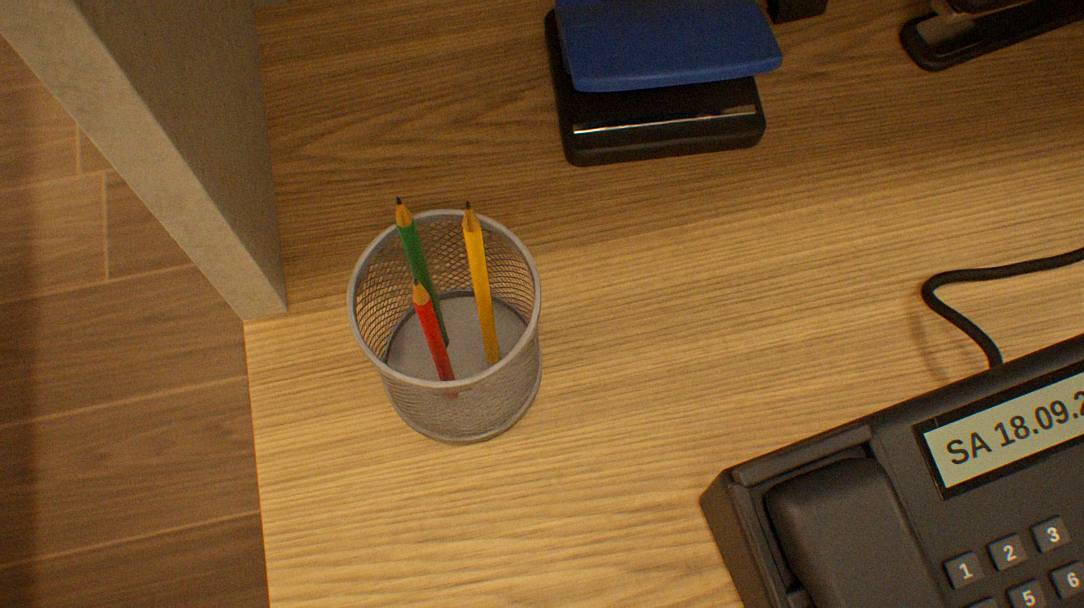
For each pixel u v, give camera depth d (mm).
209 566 1148
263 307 474
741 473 371
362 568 434
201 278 1306
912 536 349
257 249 440
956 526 385
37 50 278
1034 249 498
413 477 451
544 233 504
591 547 437
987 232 502
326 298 489
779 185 515
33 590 1138
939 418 392
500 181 517
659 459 454
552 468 452
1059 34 555
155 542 1161
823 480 357
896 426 391
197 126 375
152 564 1150
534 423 462
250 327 483
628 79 456
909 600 341
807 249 499
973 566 380
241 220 419
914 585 343
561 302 488
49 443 1212
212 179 381
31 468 1199
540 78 545
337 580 432
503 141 528
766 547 369
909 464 388
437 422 459
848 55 550
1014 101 536
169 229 386
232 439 1213
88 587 1139
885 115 533
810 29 558
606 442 457
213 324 1278
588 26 484
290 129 532
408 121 534
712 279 492
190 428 1219
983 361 473
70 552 1156
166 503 1180
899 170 518
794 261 496
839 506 350
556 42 536
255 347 479
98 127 317
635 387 469
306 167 522
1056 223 504
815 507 350
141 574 1145
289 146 527
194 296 1295
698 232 504
